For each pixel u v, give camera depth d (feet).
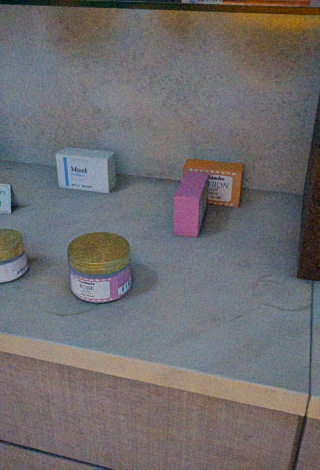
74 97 2.857
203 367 1.622
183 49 2.568
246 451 1.785
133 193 2.774
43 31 2.721
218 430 1.773
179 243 2.305
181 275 2.079
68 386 1.879
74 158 2.719
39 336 1.748
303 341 1.732
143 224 2.462
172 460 1.922
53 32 2.709
